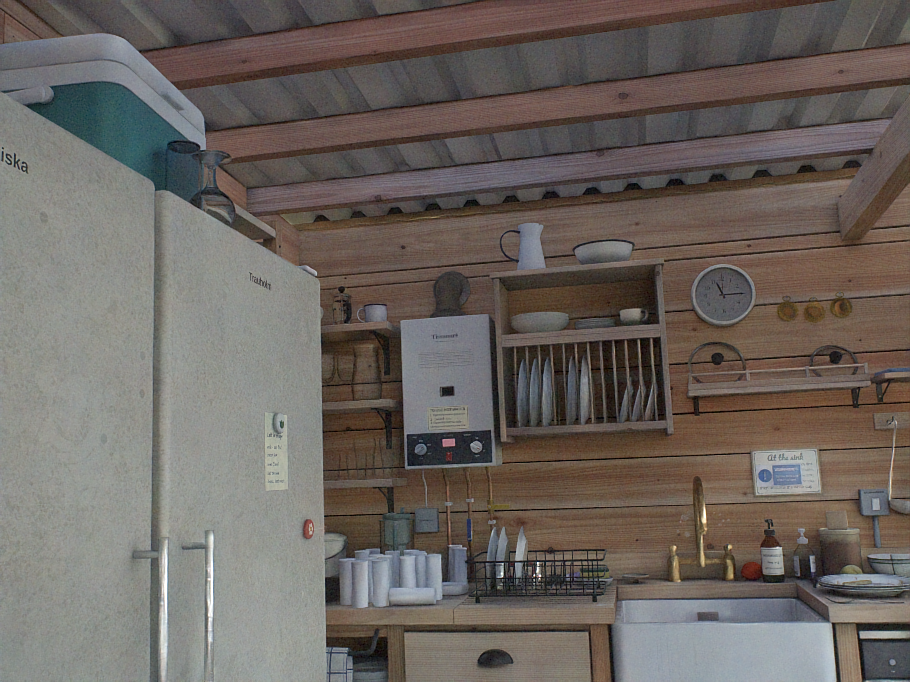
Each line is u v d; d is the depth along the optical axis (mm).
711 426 3024
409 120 2409
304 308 1648
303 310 1642
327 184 2920
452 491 3178
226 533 1274
